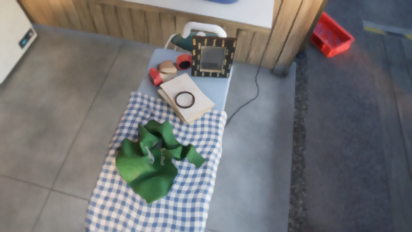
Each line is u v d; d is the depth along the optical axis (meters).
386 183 1.911
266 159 1.954
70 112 2.055
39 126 1.977
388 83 2.413
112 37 2.480
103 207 0.881
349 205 1.817
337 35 2.663
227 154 1.955
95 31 2.388
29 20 2.426
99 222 0.856
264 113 2.155
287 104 2.213
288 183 1.872
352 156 2.011
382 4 3.038
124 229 0.851
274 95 2.252
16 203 1.684
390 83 2.415
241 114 2.138
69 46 2.398
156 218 0.875
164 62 1.189
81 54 2.356
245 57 2.277
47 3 2.200
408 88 2.399
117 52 2.391
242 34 2.020
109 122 2.032
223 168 1.899
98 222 0.856
